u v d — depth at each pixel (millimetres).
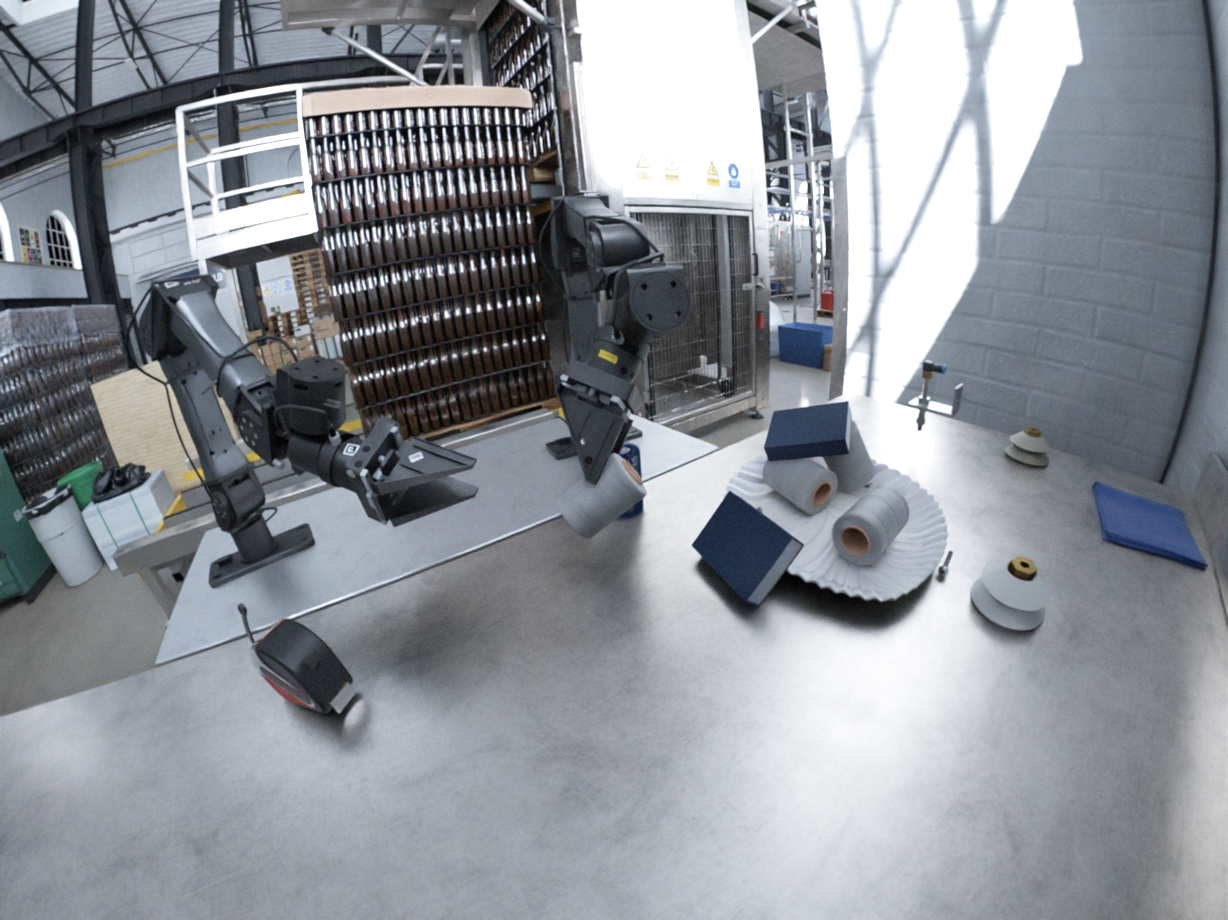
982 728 218
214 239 2393
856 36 814
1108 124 437
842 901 148
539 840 209
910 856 159
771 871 175
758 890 166
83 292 6885
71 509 1702
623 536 514
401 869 184
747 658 330
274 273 12751
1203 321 403
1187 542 273
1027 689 230
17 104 4456
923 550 390
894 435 687
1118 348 590
